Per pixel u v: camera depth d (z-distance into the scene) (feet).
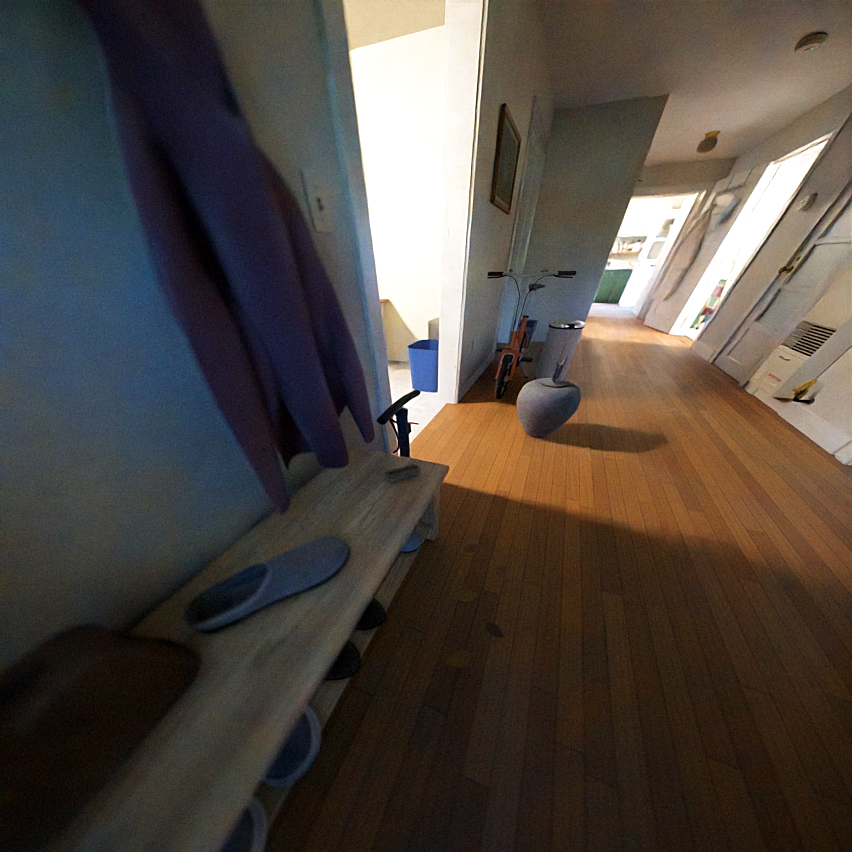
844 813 1.800
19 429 1.097
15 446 1.100
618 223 9.490
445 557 3.422
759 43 5.838
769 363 6.585
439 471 2.755
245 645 1.512
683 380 8.304
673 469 4.784
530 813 1.820
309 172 1.871
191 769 1.140
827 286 6.127
